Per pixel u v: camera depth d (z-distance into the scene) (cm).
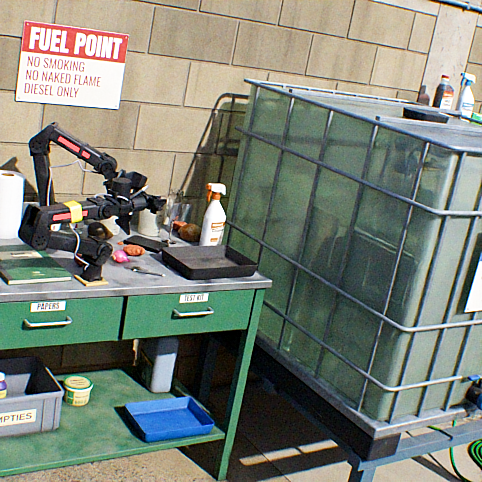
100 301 245.0
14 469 251.4
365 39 357.9
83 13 282.0
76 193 305.6
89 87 292.7
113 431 285.4
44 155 261.2
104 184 266.2
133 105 306.0
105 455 270.4
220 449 302.4
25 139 286.6
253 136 308.4
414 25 371.5
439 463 347.5
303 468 324.6
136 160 315.1
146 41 299.5
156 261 277.7
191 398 311.3
